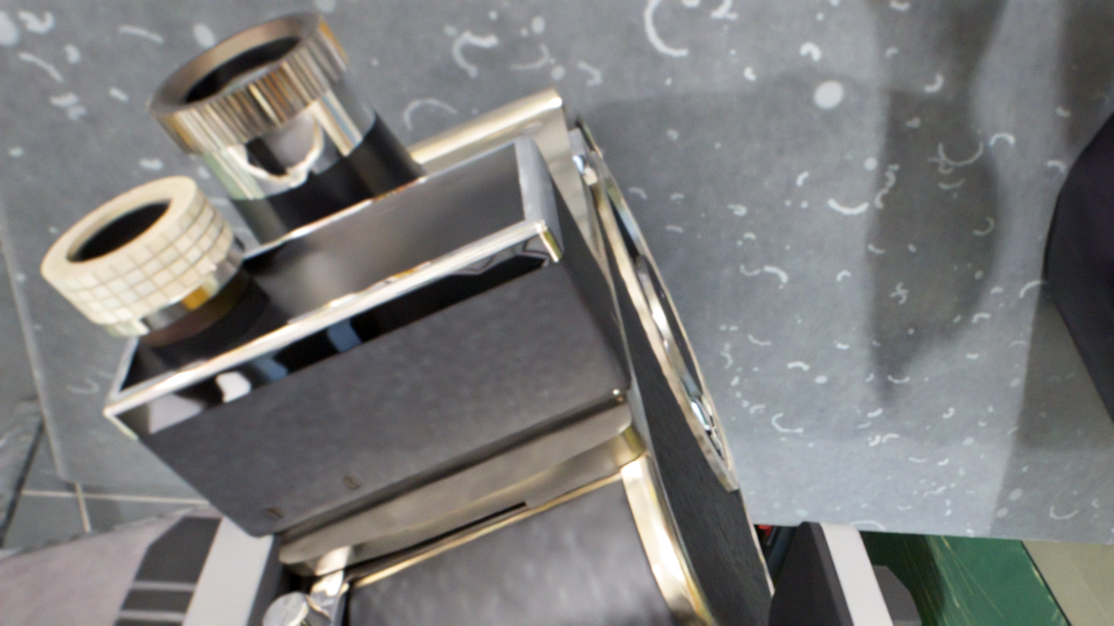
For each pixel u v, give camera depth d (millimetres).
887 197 205
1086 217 201
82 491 1232
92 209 165
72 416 191
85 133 157
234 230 174
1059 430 273
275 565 93
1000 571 940
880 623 112
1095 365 205
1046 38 189
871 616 112
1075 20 187
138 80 154
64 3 144
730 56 175
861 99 188
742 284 210
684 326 214
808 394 238
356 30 157
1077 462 285
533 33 164
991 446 270
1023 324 240
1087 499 299
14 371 1098
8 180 159
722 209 196
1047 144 206
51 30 146
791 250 208
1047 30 187
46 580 893
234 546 93
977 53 187
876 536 1179
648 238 197
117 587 877
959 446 266
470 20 160
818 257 211
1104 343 196
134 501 1262
